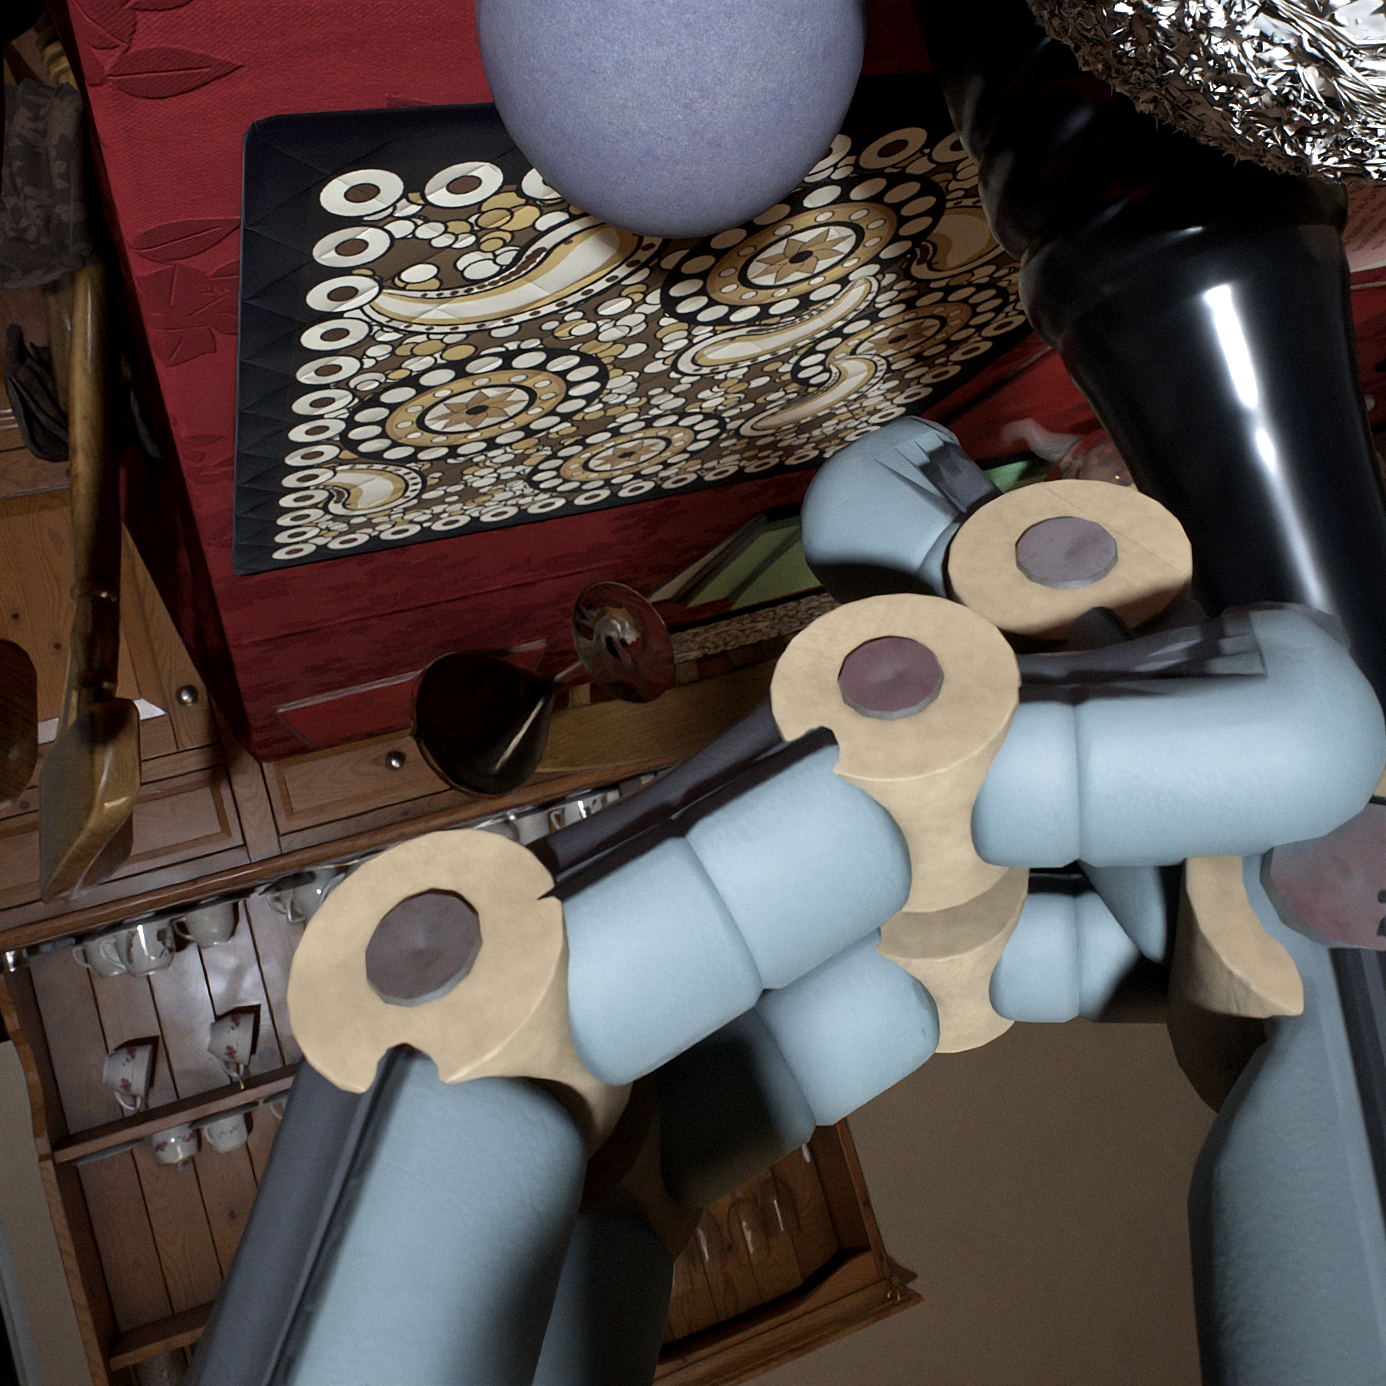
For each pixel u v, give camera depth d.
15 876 1.765
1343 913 0.061
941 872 0.070
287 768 1.895
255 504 0.446
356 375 0.357
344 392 0.367
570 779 1.999
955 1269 2.523
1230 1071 0.068
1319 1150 0.055
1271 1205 0.055
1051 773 0.064
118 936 1.911
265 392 0.351
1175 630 0.068
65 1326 2.071
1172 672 0.065
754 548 0.766
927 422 0.100
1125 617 0.078
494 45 0.177
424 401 0.392
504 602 0.785
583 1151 0.062
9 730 0.503
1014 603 0.081
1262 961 0.061
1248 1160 0.057
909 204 0.349
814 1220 2.426
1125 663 0.067
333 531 0.507
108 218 0.624
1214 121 0.123
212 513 0.455
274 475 0.421
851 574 0.094
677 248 0.334
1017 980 0.079
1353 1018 0.058
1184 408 0.196
